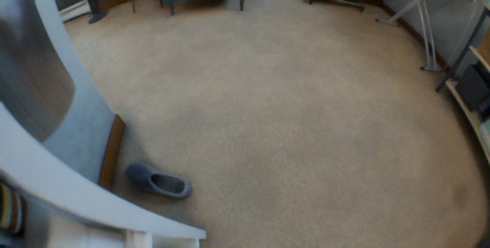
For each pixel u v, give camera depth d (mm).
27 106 75
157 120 792
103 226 166
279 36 1280
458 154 726
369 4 2160
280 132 798
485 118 739
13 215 79
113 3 1726
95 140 531
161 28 1308
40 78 85
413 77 1153
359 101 942
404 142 786
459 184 600
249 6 1600
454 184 607
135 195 575
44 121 95
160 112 821
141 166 597
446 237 434
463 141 788
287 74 1030
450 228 457
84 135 470
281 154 734
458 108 994
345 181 667
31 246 58
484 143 611
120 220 131
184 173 657
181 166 673
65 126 378
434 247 423
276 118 842
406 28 1790
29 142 51
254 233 542
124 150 683
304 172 690
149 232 183
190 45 1160
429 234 472
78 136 438
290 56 1137
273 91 943
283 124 824
